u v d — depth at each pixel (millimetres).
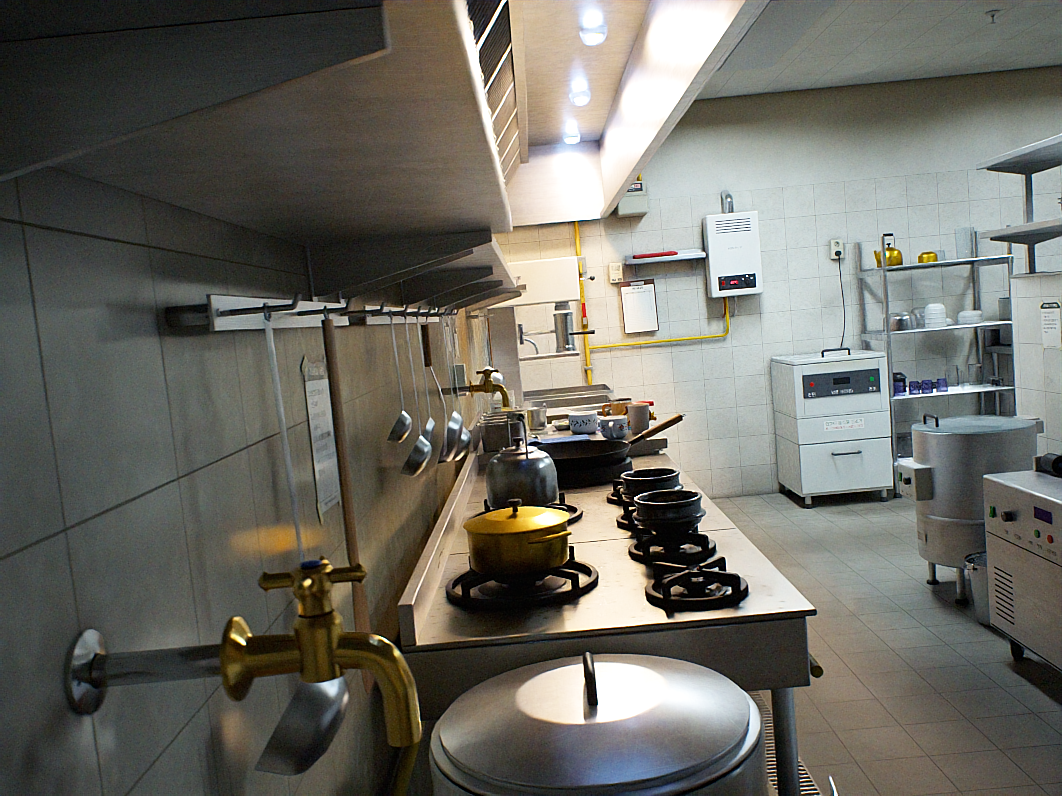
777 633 1559
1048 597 2872
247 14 384
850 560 4616
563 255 6201
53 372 629
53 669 595
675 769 1076
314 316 1202
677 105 2848
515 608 1709
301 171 755
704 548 1937
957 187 6165
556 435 3680
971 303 6235
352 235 1279
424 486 2450
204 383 911
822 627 3733
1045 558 2867
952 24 4870
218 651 627
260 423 1079
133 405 748
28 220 615
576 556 2035
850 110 6117
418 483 2342
